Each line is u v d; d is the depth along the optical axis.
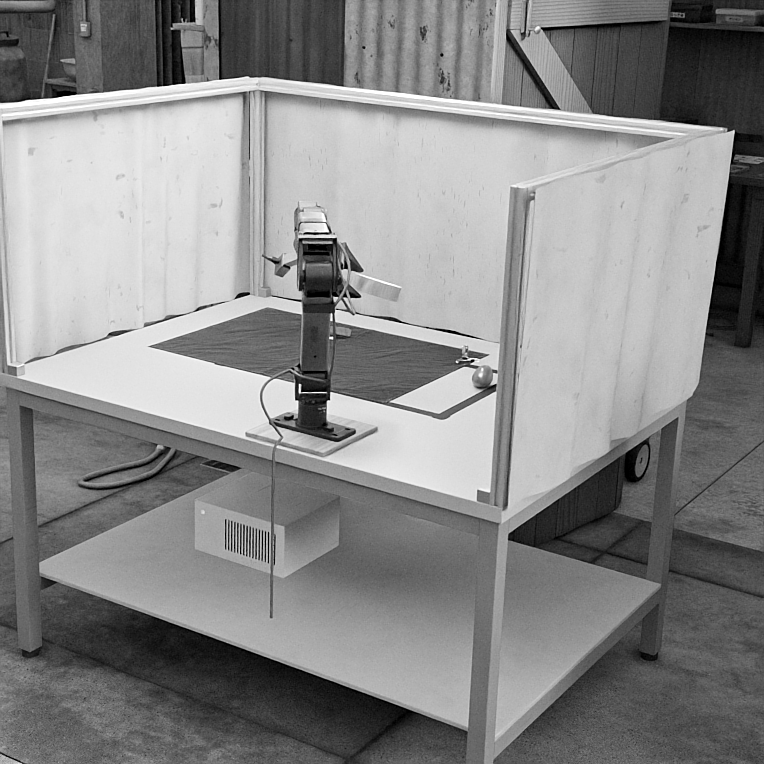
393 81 4.825
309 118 4.065
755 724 3.553
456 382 3.546
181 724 3.451
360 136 3.985
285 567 3.689
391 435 3.169
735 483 5.064
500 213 3.790
